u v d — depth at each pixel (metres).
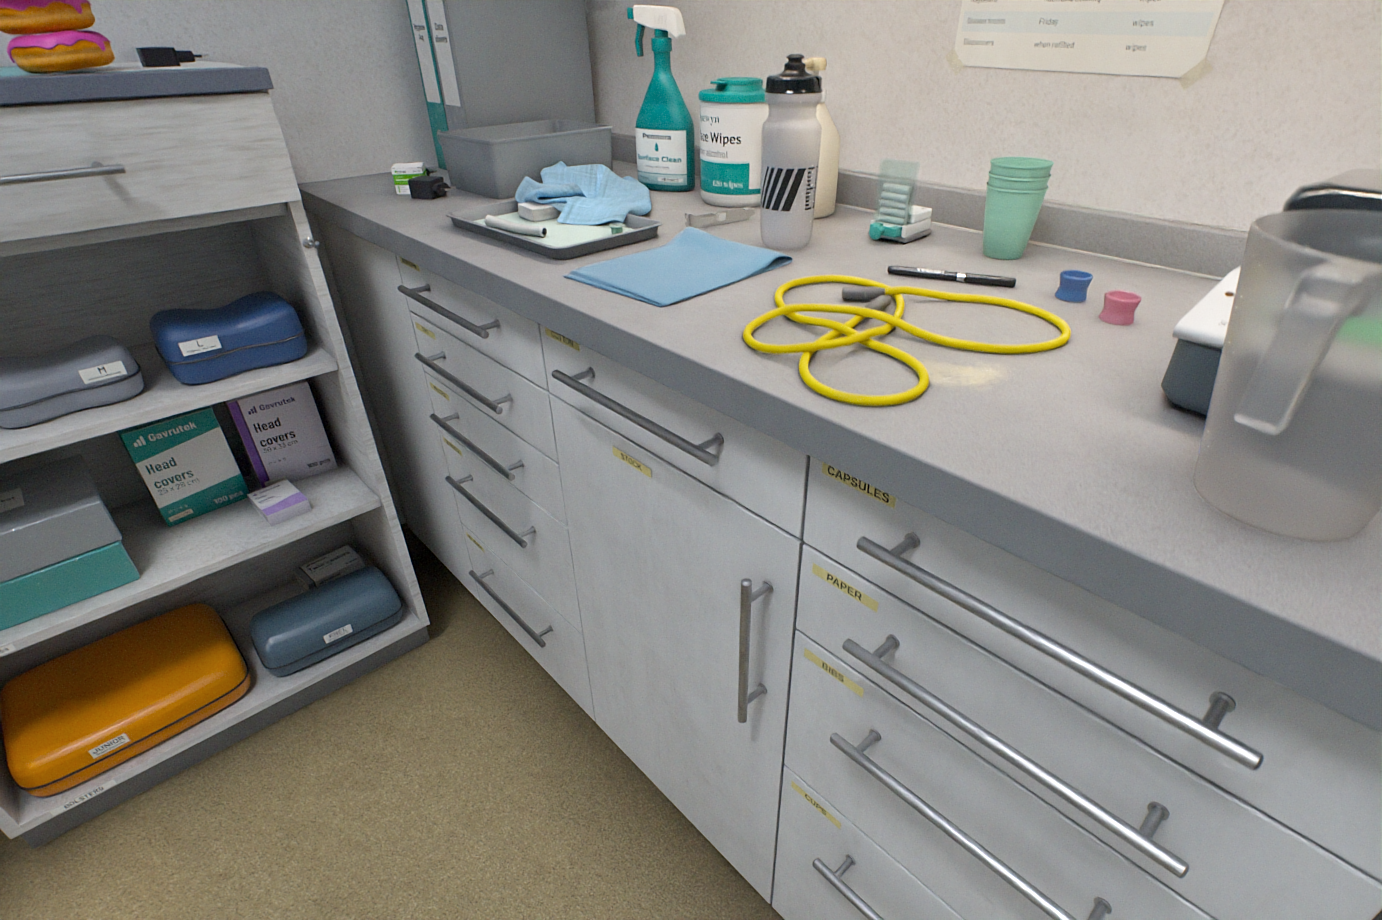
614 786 1.264
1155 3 0.759
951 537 0.512
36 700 1.220
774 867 0.947
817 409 0.536
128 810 1.231
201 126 0.917
